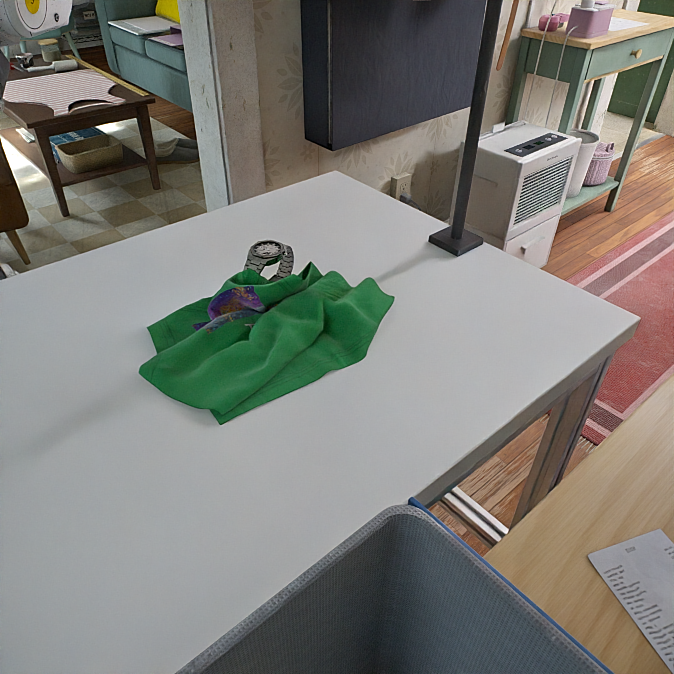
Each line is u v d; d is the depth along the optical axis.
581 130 2.402
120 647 0.411
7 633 0.418
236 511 0.500
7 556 0.465
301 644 0.246
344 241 0.874
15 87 2.576
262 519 0.495
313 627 0.246
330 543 0.478
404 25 1.469
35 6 0.515
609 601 0.451
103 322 0.708
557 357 0.668
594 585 0.461
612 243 2.440
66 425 0.575
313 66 1.432
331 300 0.693
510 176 1.767
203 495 0.513
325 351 0.664
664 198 2.795
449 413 0.596
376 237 0.885
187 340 0.657
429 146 1.991
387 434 0.572
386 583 0.281
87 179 2.551
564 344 0.687
